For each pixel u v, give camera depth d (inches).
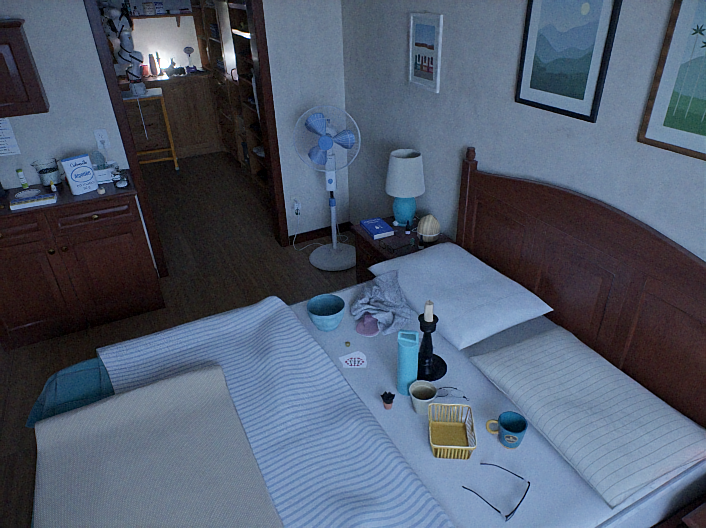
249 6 119.74
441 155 104.05
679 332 63.13
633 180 65.94
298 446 60.27
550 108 74.53
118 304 118.32
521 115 80.98
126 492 54.58
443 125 100.78
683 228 61.49
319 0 124.24
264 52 123.35
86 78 109.39
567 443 57.07
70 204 103.10
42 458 58.77
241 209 176.72
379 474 57.48
